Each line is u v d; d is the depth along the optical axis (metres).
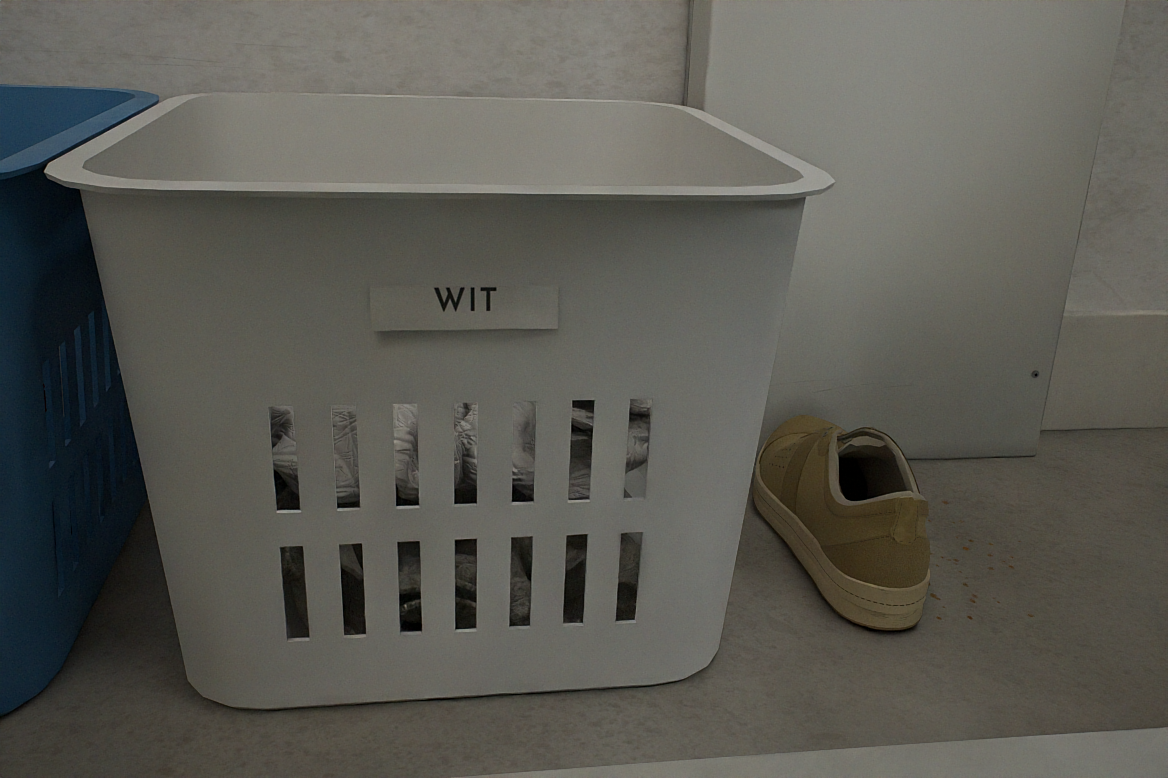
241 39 0.842
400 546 0.713
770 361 0.598
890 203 0.892
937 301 0.930
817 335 0.924
